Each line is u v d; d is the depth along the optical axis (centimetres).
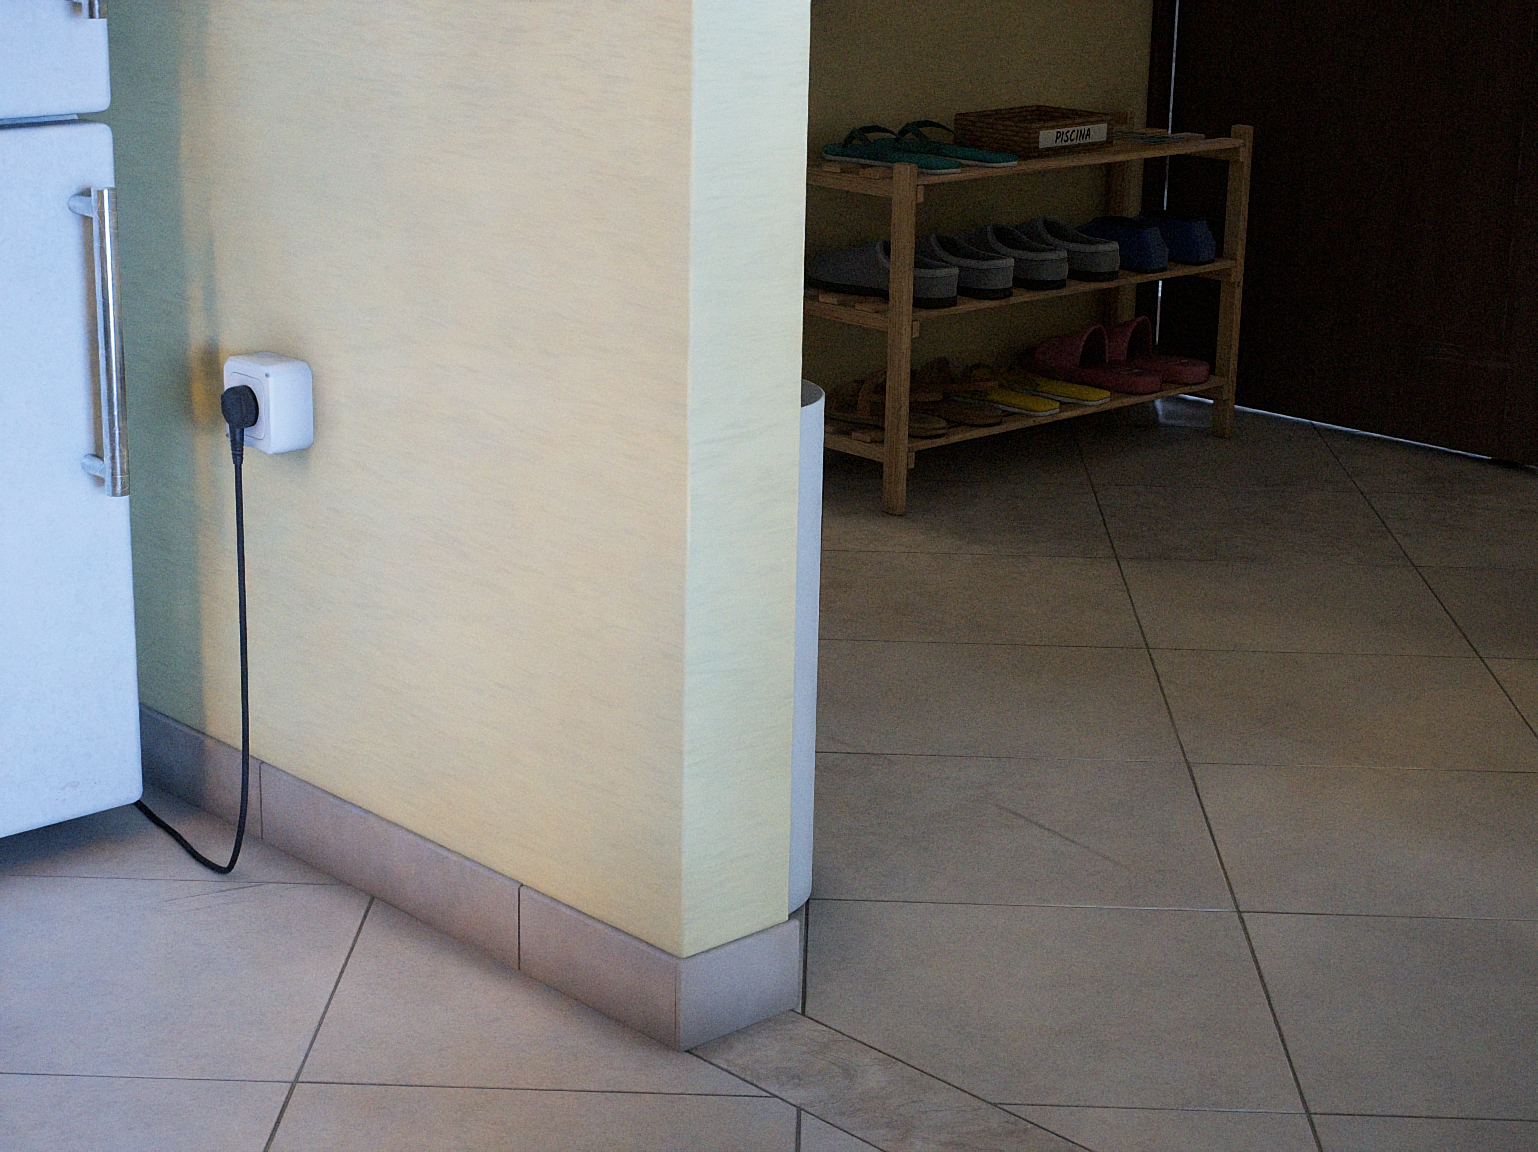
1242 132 427.8
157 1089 216.7
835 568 363.8
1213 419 442.0
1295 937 250.2
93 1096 215.3
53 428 249.6
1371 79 429.3
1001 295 395.1
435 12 224.8
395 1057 222.9
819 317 410.8
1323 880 263.3
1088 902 256.9
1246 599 354.0
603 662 224.0
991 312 437.5
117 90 263.3
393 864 251.1
